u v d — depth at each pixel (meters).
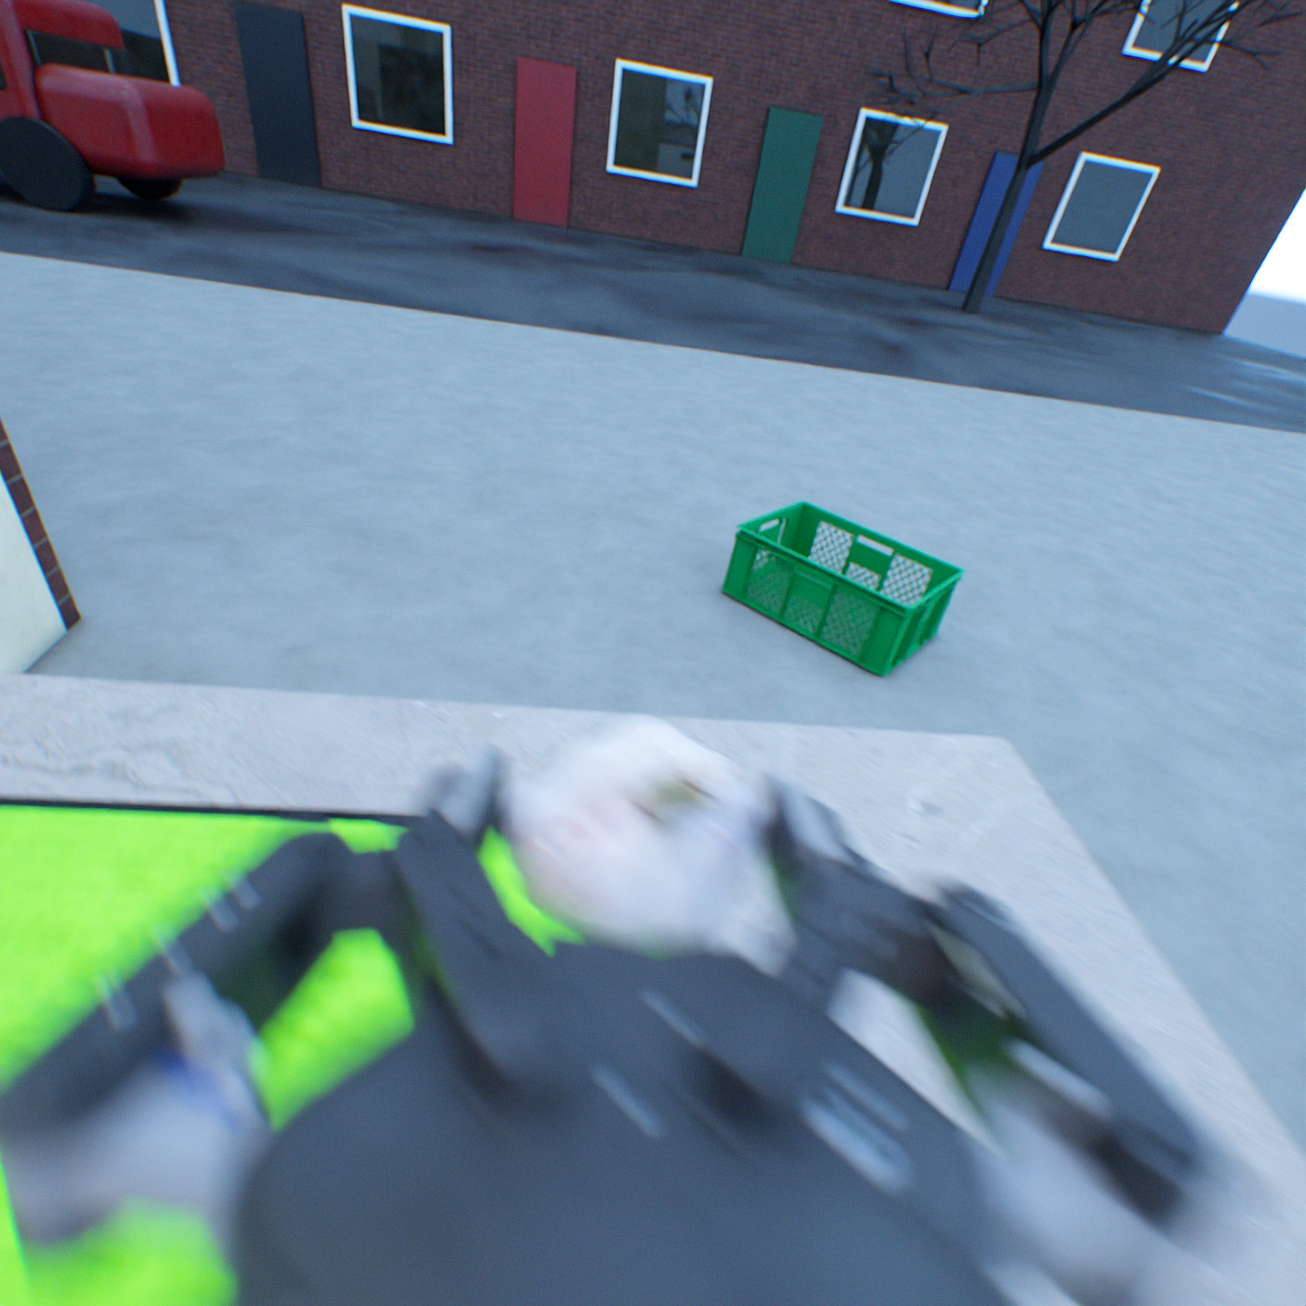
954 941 0.116
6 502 1.485
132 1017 0.082
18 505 1.519
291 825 0.124
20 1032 0.278
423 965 0.107
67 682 0.439
